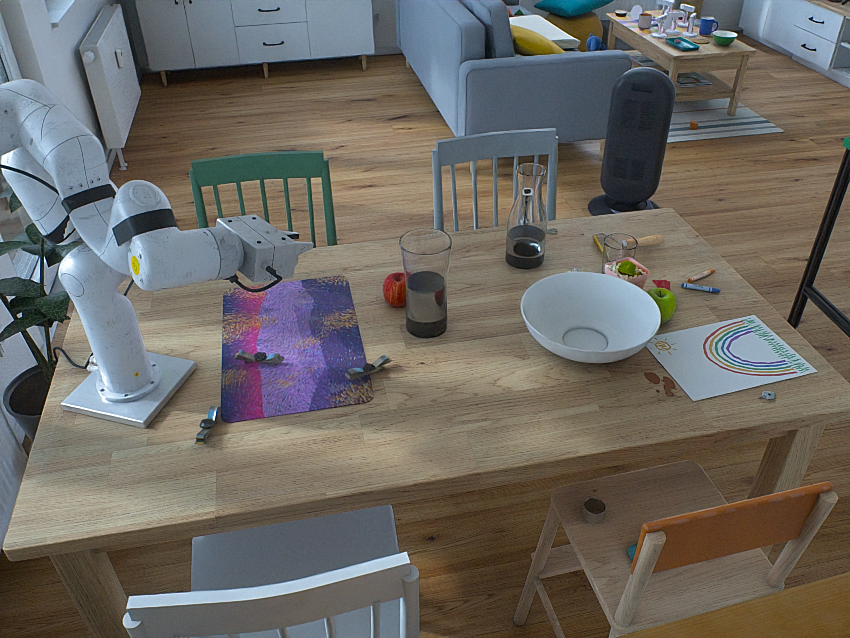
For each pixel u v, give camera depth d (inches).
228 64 203.90
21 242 77.56
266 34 201.34
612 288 64.30
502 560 79.36
